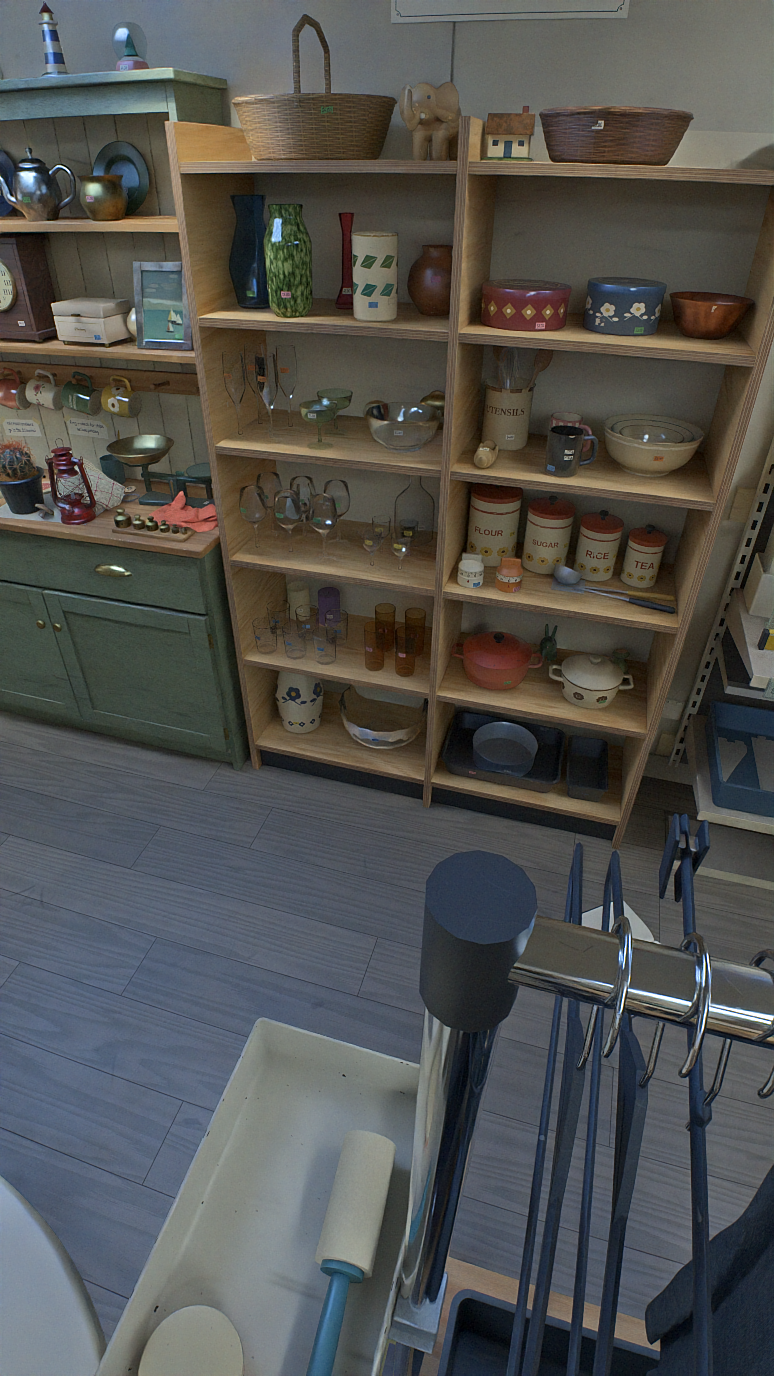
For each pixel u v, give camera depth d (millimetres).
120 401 2045
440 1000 249
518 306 1442
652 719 1858
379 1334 561
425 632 2289
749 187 1439
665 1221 1380
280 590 2349
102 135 1730
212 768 2443
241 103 1386
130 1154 1474
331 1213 598
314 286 1810
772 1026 215
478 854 248
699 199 1476
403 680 2078
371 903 2004
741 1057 1649
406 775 2254
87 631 2222
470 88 1493
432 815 2277
